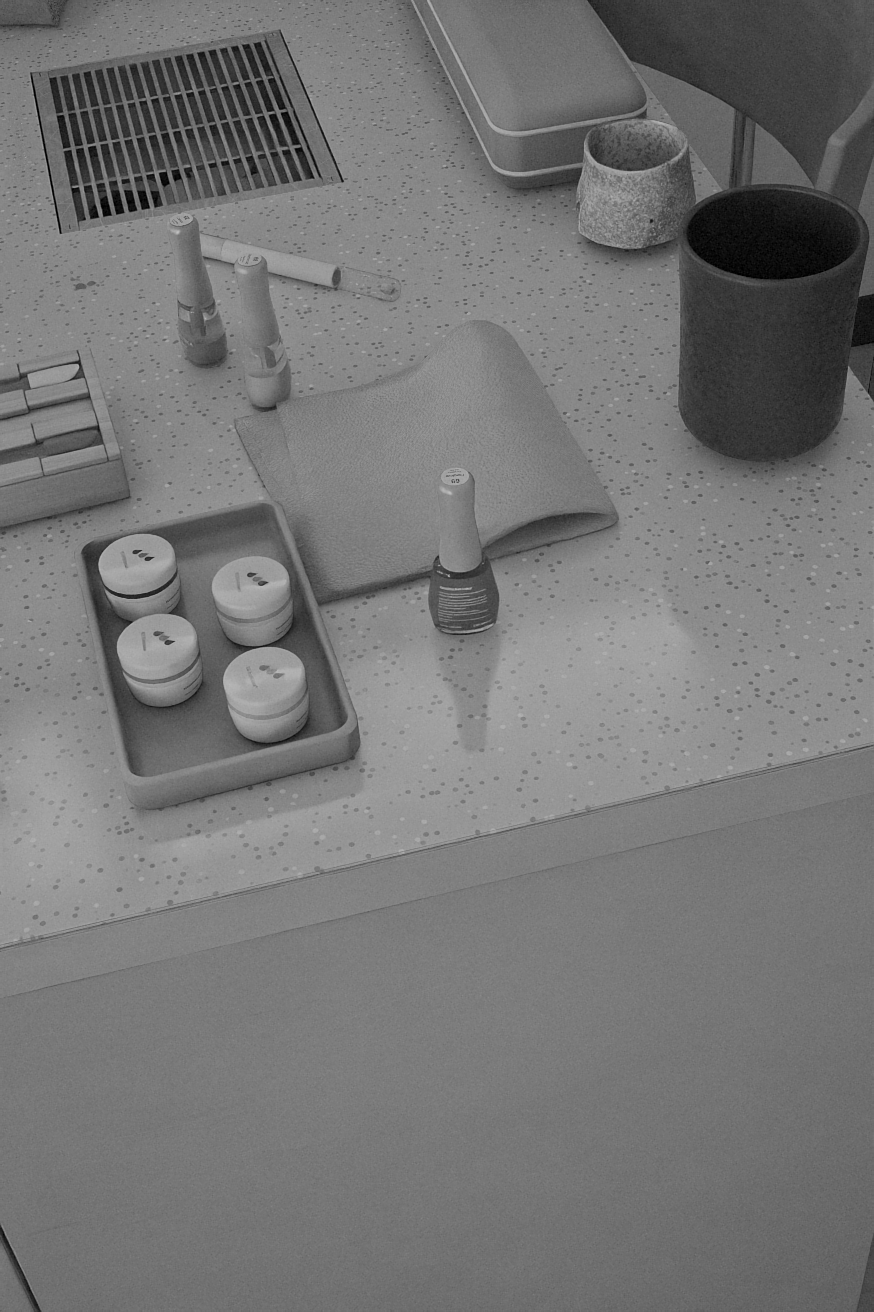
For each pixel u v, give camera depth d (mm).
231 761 686
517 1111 860
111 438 814
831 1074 908
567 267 942
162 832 686
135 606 753
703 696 718
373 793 693
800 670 725
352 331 913
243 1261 893
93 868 676
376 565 778
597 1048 840
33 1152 788
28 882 673
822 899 802
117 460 809
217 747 709
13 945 656
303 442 840
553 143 971
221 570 746
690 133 1885
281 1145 831
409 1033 795
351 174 1023
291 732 706
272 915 678
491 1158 884
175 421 869
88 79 1150
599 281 931
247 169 1036
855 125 908
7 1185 800
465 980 778
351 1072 805
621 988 811
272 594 733
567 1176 914
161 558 754
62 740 724
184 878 670
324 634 731
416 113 1069
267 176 1122
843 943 830
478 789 691
